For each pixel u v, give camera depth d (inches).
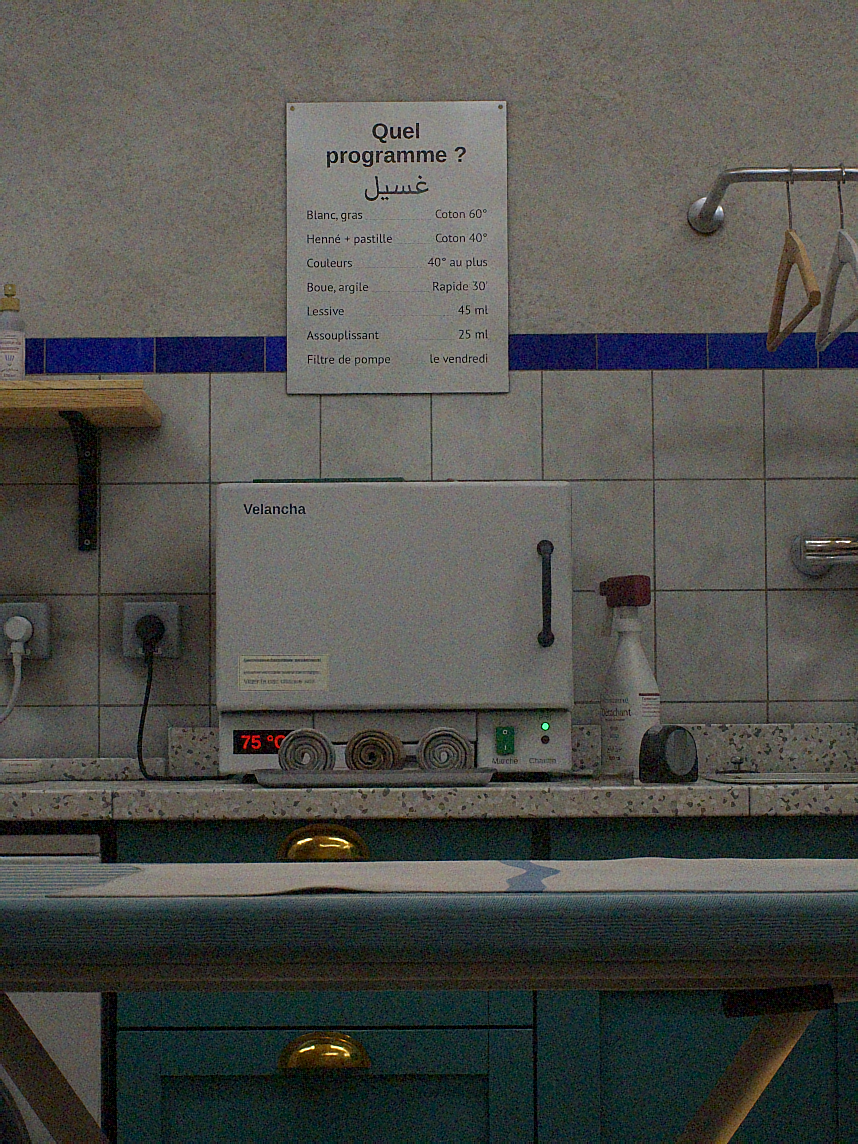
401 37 141.61
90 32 141.74
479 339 140.37
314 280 140.62
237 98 141.47
